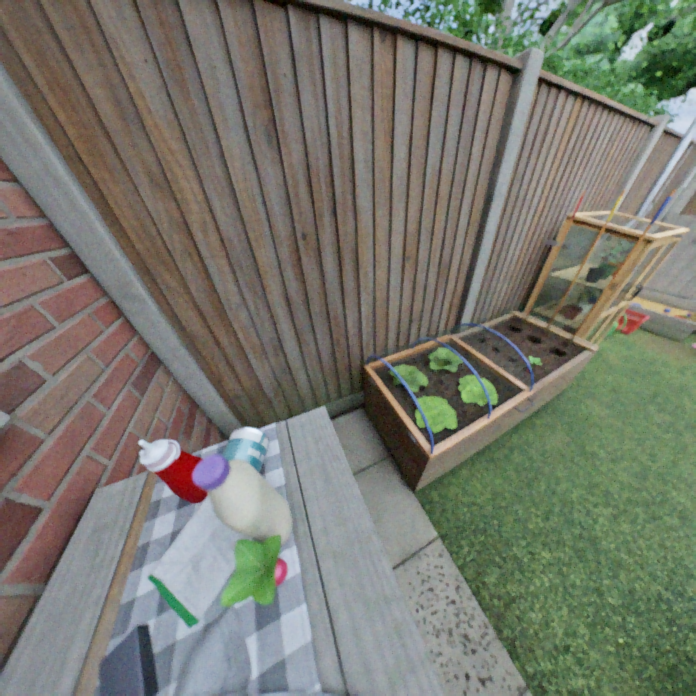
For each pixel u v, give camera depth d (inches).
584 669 22.71
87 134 17.08
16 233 15.09
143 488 15.52
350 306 41.57
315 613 10.13
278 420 50.80
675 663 22.24
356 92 23.75
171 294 27.20
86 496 14.95
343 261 35.76
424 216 37.39
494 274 55.75
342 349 46.93
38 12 13.09
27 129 14.84
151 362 27.91
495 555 32.48
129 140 18.42
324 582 11.12
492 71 28.36
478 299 59.20
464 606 28.10
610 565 29.92
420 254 41.73
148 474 16.46
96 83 15.79
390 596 10.54
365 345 49.12
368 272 39.23
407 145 29.76
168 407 28.67
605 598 27.22
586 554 31.30
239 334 34.68
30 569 10.78
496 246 50.08
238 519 8.57
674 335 75.98
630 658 22.94
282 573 10.54
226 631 9.51
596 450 44.98
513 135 34.19
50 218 17.94
